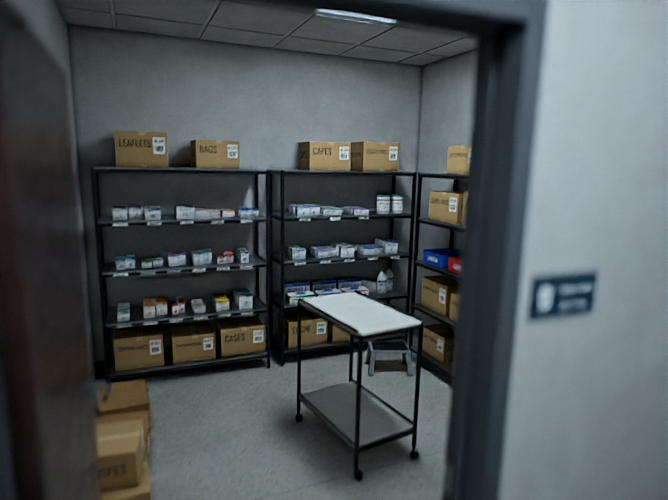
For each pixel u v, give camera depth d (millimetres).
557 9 917
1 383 1341
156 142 3501
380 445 3052
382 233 4831
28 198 852
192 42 3812
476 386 1076
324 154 4030
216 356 4039
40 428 837
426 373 4125
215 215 3868
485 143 985
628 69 1020
